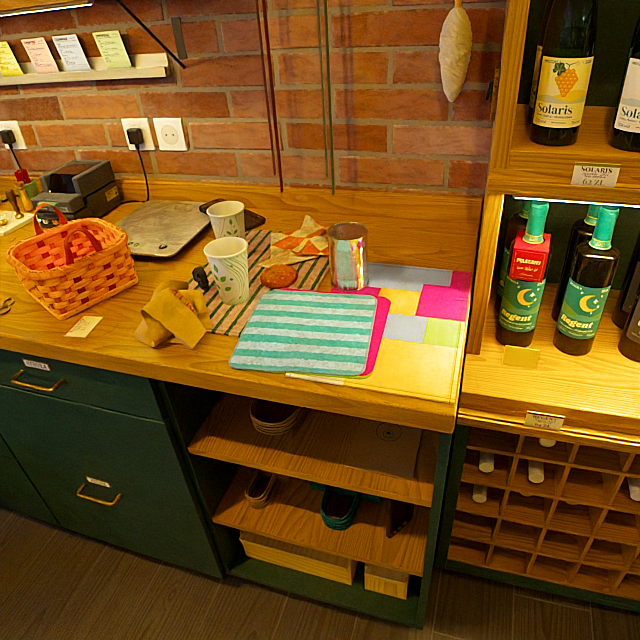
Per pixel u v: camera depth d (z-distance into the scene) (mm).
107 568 1463
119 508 1263
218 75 1153
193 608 1354
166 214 1277
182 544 1270
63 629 1321
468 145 1075
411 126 1090
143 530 1296
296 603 1350
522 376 936
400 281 970
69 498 1330
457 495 1126
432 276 977
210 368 802
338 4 993
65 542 1541
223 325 888
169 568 1454
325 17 959
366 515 1163
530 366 950
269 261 1064
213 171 1309
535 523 1108
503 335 1000
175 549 1303
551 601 1300
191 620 1328
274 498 1218
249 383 778
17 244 1004
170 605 1364
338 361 782
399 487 920
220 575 1312
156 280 1046
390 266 1019
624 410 848
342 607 1333
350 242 890
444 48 919
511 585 1345
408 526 1132
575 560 1140
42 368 985
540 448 1006
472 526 1234
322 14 1013
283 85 1125
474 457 1136
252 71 1124
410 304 904
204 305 924
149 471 1096
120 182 1405
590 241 872
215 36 1103
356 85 1077
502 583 1352
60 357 901
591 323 922
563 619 1259
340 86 1088
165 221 1241
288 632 1289
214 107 1204
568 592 1221
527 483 1068
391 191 1194
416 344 810
